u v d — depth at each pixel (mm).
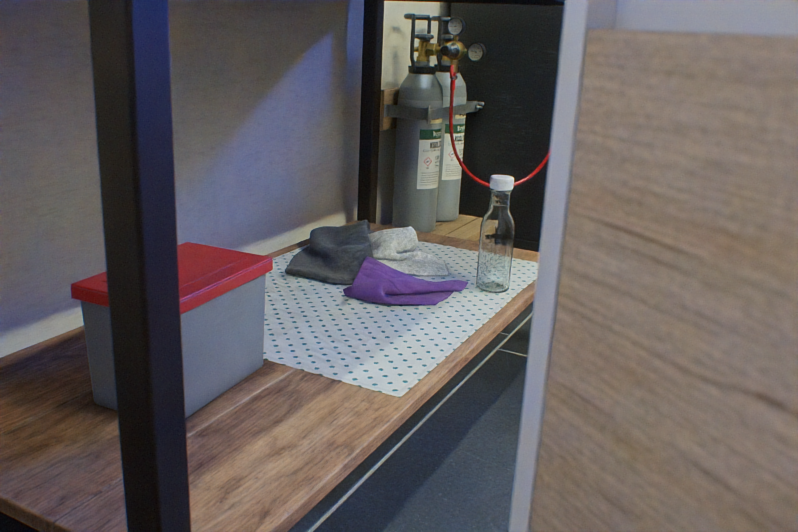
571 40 326
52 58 1031
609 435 327
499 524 1059
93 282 848
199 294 839
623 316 312
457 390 1454
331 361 1035
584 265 332
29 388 920
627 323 310
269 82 1474
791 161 235
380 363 1037
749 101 247
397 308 1245
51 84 1037
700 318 275
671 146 280
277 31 1467
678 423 289
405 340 1118
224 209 1421
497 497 1122
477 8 2019
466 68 2075
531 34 1969
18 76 990
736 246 257
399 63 1942
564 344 350
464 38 2057
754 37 243
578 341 341
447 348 1096
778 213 241
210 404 905
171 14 1212
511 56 2009
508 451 1248
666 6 295
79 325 1158
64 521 680
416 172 1887
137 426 527
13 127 997
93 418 859
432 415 1354
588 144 322
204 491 736
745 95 248
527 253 1598
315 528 1034
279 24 1469
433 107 1847
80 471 757
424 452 1234
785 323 242
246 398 924
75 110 1081
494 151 2098
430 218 1940
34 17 994
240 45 1377
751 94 246
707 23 278
